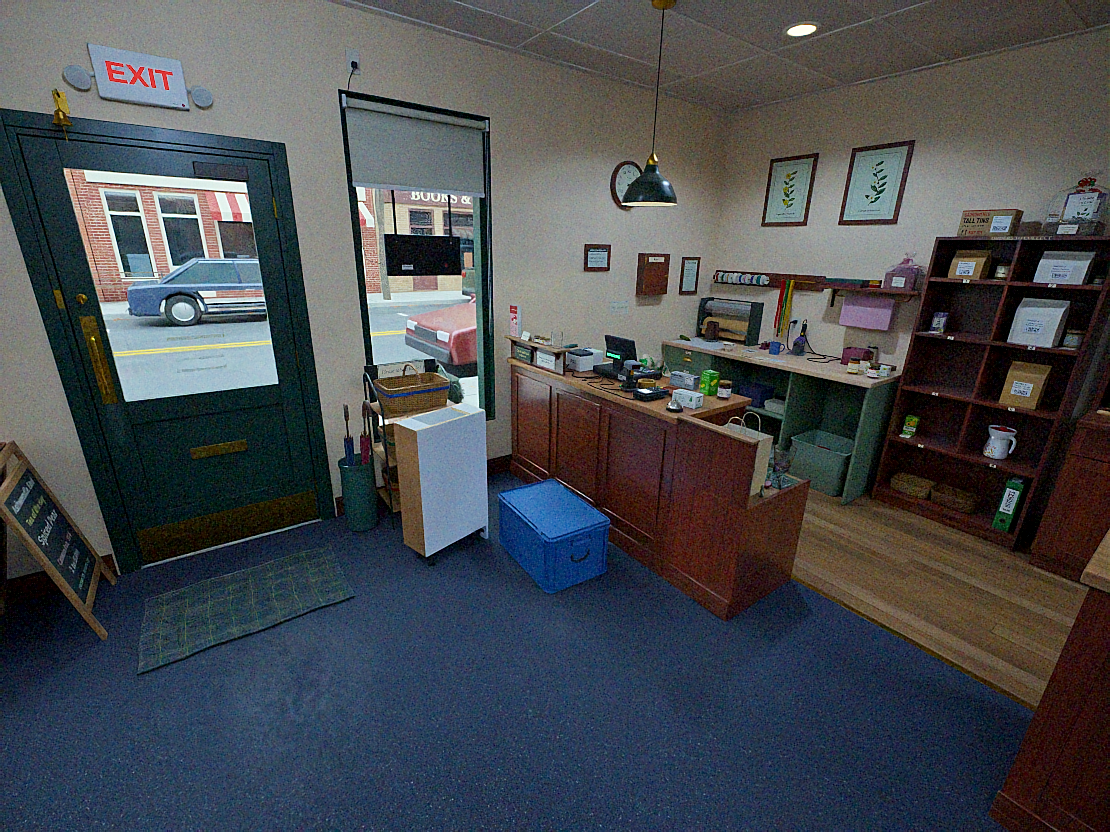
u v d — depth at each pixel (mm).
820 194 3860
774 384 4429
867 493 3698
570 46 2987
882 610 2484
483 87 3036
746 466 2149
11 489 2004
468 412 2716
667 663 2134
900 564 2856
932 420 3505
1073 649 1353
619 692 1989
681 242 4399
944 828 1541
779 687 2028
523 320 3655
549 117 3342
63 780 1621
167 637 2204
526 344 3413
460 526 2809
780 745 1789
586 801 1594
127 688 1957
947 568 2829
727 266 4624
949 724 1884
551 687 2004
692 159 4207
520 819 1539
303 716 1858
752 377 4594
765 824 1541
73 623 2281
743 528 2230
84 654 2112
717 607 2403
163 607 2380
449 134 3026
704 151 4264
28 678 1992
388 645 2196
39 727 1794
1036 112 2846
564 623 2348
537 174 3404
